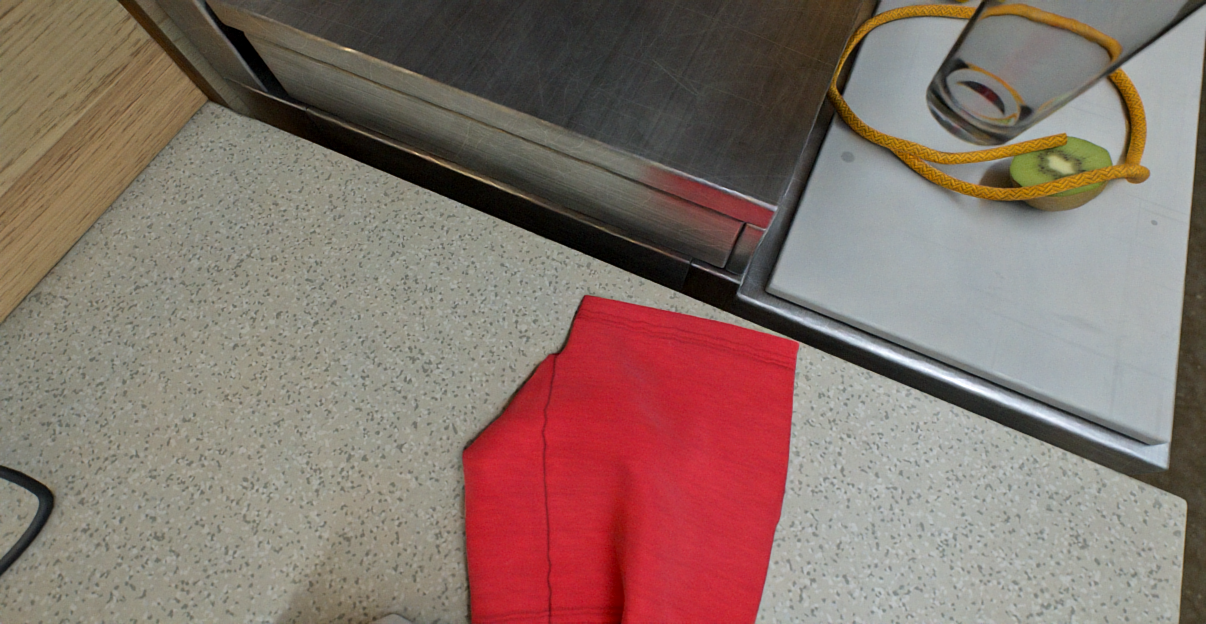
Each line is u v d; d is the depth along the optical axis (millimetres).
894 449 331
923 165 398
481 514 301
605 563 301
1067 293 370
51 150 350
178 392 347
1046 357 353
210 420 340
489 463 305
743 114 312
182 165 410
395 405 343
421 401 343
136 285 374
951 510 318
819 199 398
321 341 358
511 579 293
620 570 297
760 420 333
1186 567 1131
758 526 311
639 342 352
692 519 305
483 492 302
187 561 310
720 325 355
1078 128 420
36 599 304
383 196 399
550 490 308
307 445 334
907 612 299
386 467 329
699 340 352
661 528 286
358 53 331
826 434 334
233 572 308
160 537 315
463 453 315
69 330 362
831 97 429
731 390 340
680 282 403
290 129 469
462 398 344
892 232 388
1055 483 323
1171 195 398
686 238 352
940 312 365
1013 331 360
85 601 303
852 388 345
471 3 345
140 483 326
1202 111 1564
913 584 304
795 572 306
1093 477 324
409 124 378
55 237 372
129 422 340
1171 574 305
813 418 338
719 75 322
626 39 333
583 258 380
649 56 328
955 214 393
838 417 338
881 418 338
